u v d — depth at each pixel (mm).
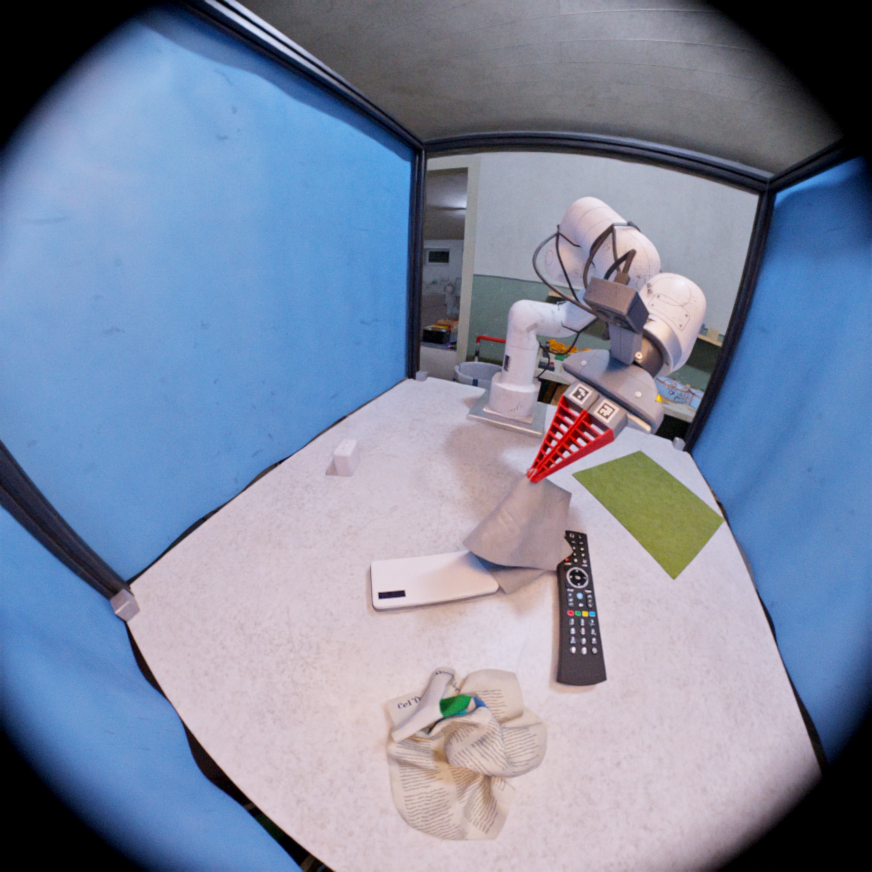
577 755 135
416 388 835
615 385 218
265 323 384
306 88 218
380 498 442
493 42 420
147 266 186
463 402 764
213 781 237
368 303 617
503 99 770
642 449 599
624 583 299
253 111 184
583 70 461
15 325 82
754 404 347
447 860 71
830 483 154
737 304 372
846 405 139
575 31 303
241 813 76
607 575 314
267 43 118
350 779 124
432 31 390
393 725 171
